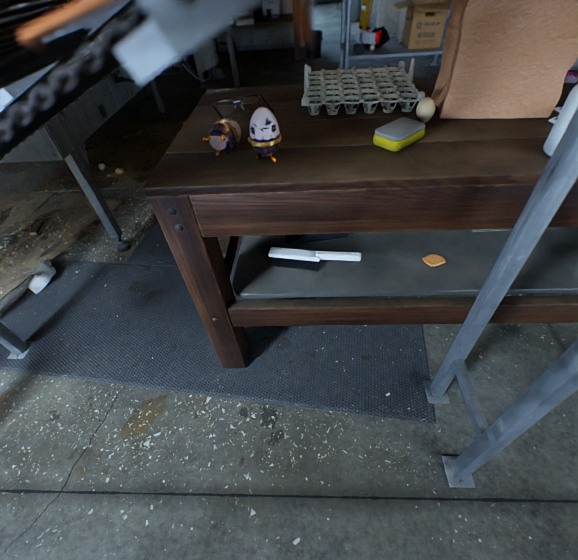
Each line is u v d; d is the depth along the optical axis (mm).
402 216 712
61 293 1541
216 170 711
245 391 1154
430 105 780
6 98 657
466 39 710
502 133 759
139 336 1344
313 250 1102
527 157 677
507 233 1108
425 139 760
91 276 1611
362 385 1146
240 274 1041
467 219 714
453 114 824
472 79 760
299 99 995
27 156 1304
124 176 2308
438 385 1048
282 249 1021
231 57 3158
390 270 1017
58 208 2057
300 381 1169
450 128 794
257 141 682
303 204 697
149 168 2374
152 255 1696
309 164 707
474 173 645
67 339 1354
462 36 708
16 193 2226
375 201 687
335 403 1107
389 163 691
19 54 439
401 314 967
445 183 651
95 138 2816
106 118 1581
